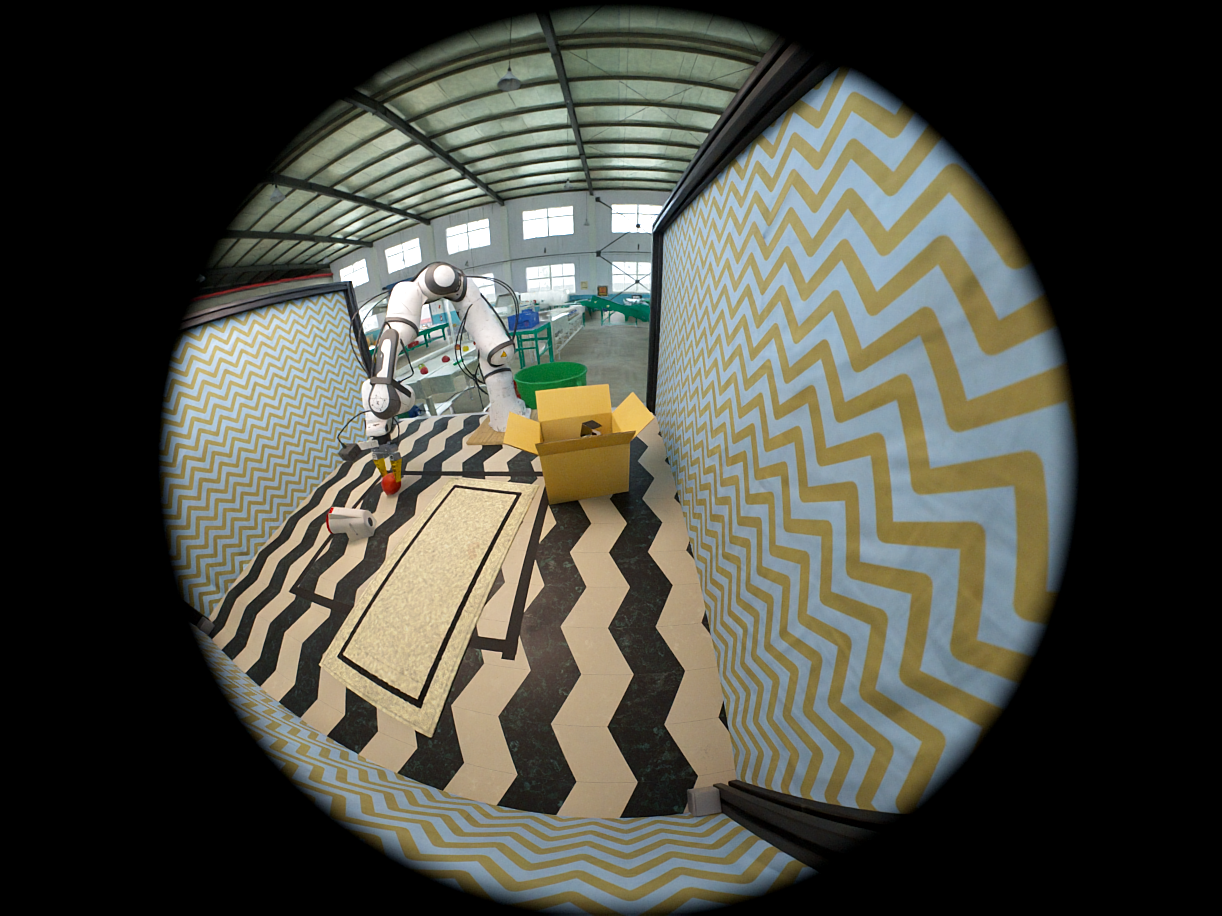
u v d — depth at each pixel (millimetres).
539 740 285
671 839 126
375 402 557
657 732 302
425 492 763
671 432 856
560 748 278
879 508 133
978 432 65
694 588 527
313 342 671
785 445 254
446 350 2941
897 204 74
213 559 276
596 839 132
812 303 184
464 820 126
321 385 752
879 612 118
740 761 233
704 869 71
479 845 89
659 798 214
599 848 114
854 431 157
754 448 323
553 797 212
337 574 472
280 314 486
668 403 893
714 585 449
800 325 207
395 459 693
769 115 126
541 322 4993
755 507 319
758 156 185
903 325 102
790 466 245
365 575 490
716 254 375
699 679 371
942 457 87
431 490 772
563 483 706
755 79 93
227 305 266
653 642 435
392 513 676
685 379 659
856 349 146
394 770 189
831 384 178
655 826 161
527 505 727
